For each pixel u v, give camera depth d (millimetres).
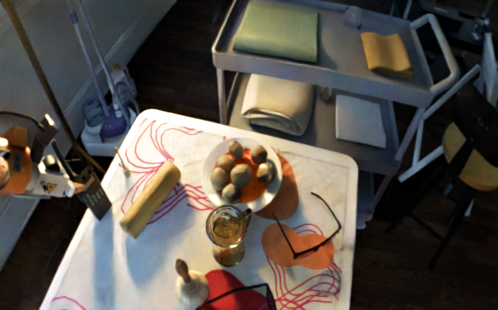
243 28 1099
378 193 1291
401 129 1960
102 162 1854
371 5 2991
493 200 1606
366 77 904
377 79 938
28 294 1357
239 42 1016
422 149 1857
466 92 893
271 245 750
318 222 781
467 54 2531
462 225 1526
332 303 660
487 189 987
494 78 1078
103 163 1850
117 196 837
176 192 843
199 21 2776
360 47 1041
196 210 810
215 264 725
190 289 636
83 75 1945
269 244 751
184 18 2822
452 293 1314
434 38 1764
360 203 1456
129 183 862
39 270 1436
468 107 897
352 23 1109
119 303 666
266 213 801
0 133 1343
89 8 1843
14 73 1365
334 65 977
